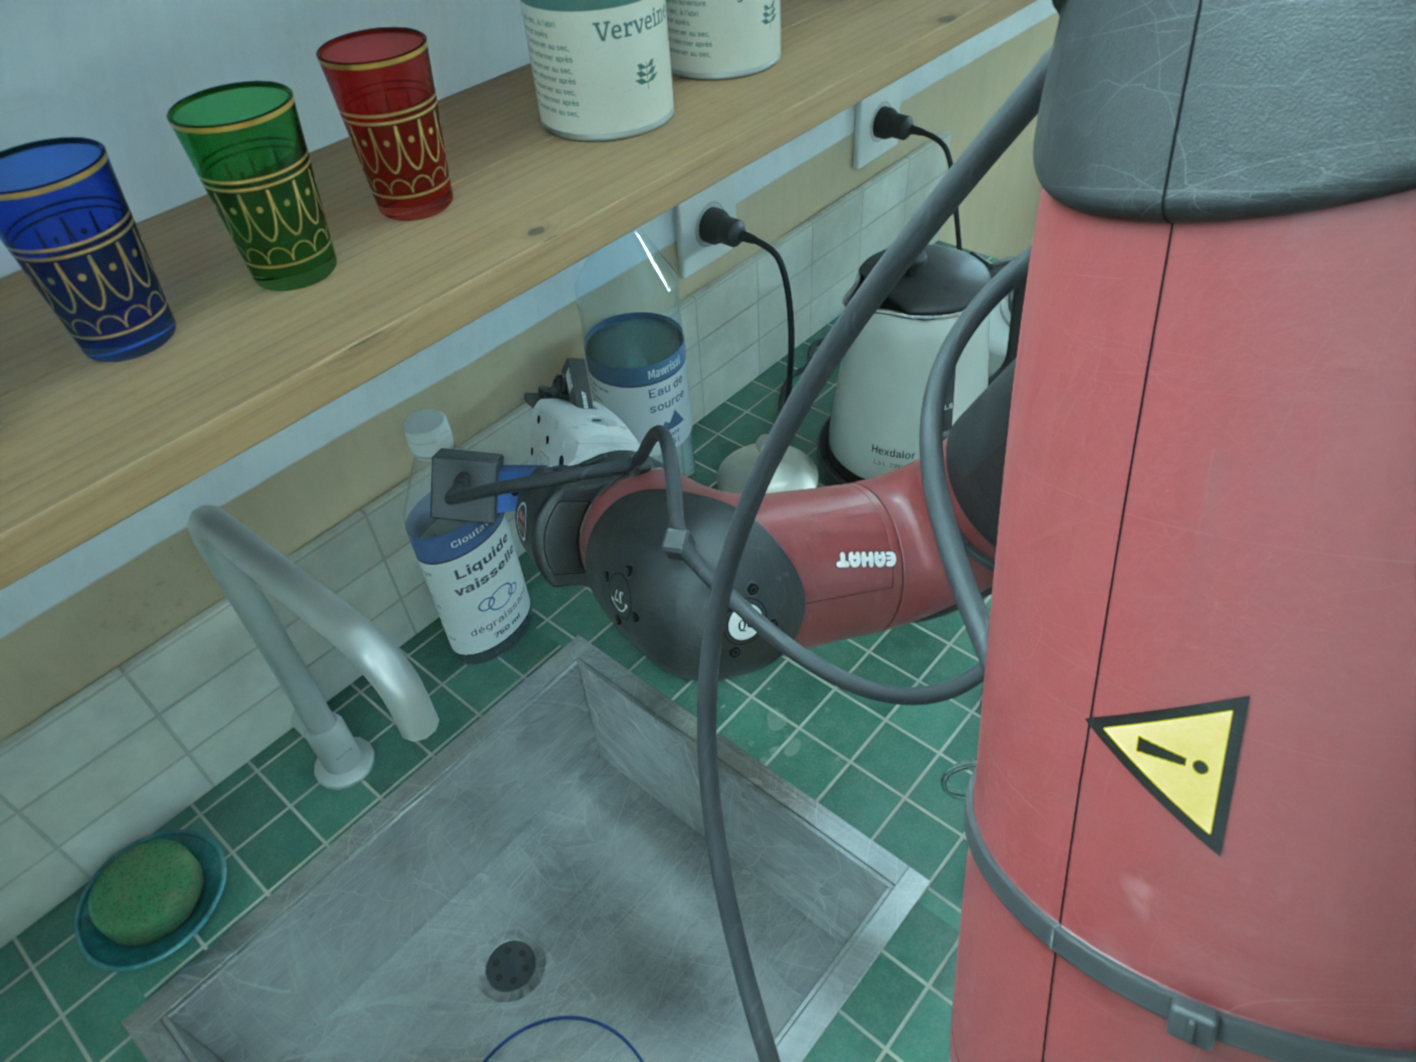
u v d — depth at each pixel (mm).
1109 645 159
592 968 798
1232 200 132
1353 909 144
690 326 987
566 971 798
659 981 788
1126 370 151
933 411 309
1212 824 150
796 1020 618
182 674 701
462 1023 773
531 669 837
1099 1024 172
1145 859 159
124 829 721
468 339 784
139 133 539
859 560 486
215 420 412
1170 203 139
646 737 831
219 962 667
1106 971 167
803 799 731
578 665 842
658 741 817
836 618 490
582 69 569
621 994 782
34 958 678
